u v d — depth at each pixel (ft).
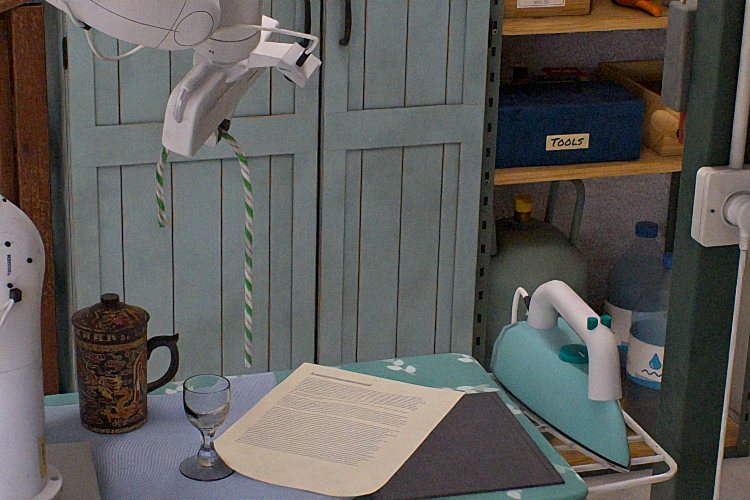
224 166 10.271
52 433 6.209
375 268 10.822
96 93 9.873
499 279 11.811
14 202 10.220
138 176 10.125
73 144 9.915
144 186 10.158
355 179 10.567
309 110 10.296
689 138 6.331
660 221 13.351
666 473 6.174
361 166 10.564
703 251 6.341
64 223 10.360
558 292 6.544
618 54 12.729
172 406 6.446
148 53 9.887
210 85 5.869
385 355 11.062
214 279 10.505
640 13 11.245
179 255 10.379
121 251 10.255
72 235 10.127
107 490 5.822
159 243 10.312
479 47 10.499
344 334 10.917
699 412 6.591
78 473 5.838
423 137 10.590
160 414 6.380
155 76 9.947
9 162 10.126
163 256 10.349
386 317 10.968
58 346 11.206
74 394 6.523
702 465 6.685
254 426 6.304
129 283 10.341
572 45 12.585
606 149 11.456
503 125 11.186
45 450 5.646
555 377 6.450
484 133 11.033
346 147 10.453
